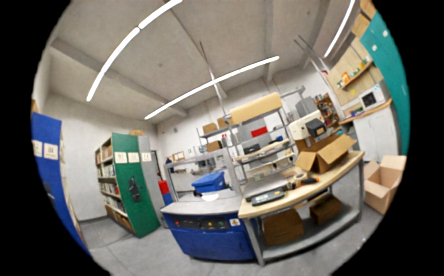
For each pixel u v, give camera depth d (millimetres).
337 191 811
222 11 1468
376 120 494
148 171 1912
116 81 1729
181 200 1097
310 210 664
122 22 924
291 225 552
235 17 1641
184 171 4249
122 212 1050
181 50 2092
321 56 3304
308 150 873
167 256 582
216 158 3875
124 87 1998
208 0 1198
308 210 761
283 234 533
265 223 712
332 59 3235
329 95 2883
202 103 4664
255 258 455
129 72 1972
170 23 1236
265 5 1391
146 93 2693
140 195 1442
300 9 1374
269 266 331
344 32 1571
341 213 374
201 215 714
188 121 4679
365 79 741
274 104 1144
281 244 487
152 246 727
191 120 4645
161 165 4493
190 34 1791
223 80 3686
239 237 567
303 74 3641
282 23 1843
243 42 2337
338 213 405
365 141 739
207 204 872
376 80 491
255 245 469
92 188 1280
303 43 2547
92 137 1893
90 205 931
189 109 4795
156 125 5207
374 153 514
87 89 1514
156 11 891
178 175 4288
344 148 467
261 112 1169
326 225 390
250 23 1826
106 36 933
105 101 2282
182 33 1494
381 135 396
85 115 1768
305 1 1119
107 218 1131
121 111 3105
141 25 973
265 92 3988
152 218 1356
